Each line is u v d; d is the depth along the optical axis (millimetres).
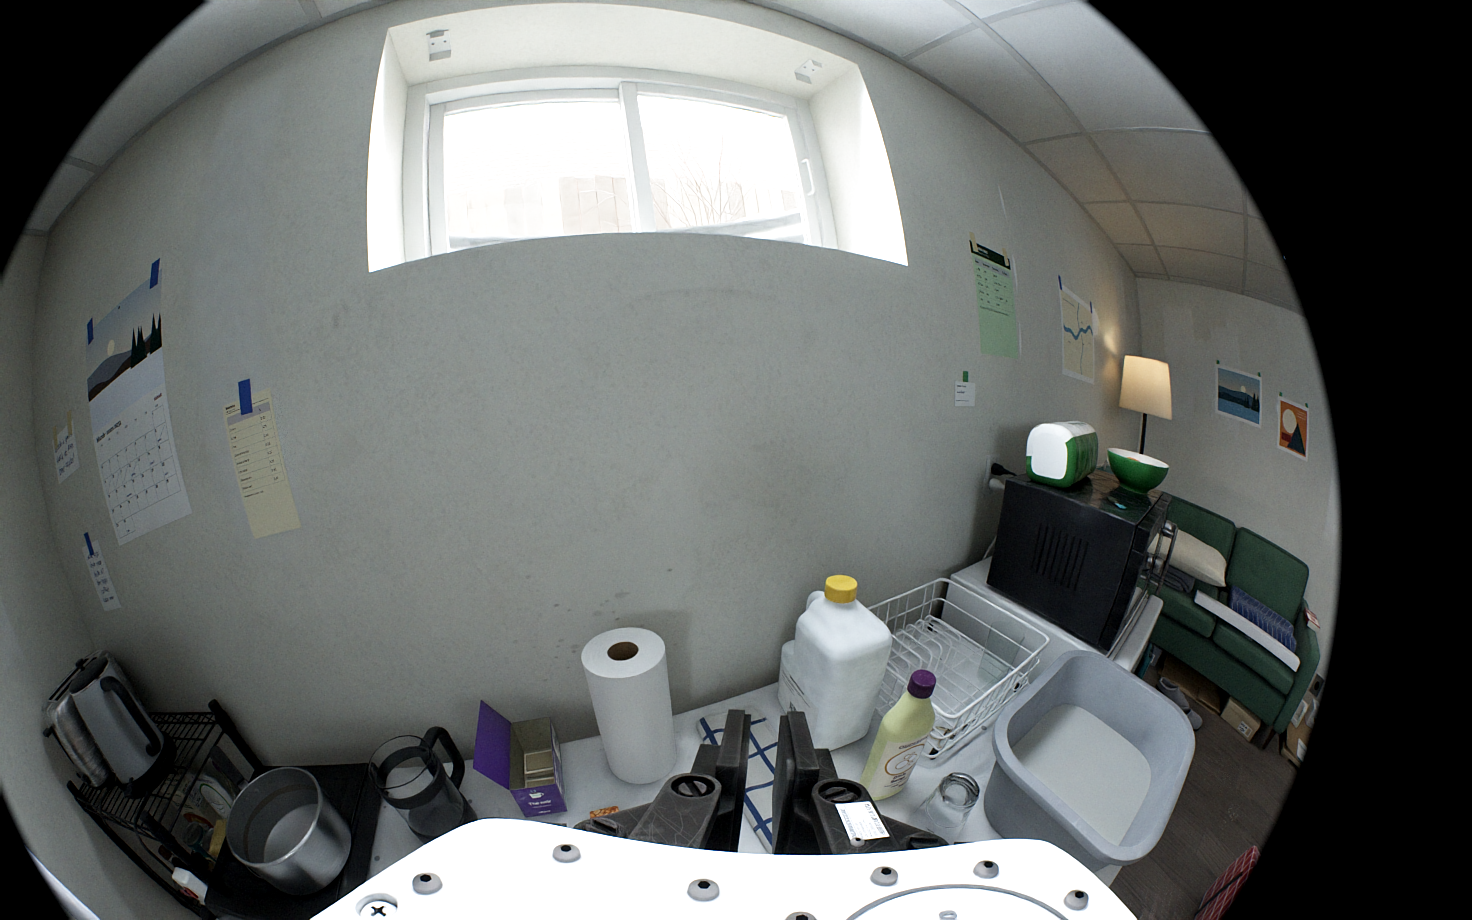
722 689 778
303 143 271
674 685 740
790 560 716
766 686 736
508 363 492
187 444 367
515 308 469
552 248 453
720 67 487
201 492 398
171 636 428
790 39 363
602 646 543
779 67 465
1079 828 192
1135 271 880
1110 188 423
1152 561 439
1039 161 543
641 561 636
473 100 472
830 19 315
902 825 59
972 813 381
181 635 436
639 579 646
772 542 691
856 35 345
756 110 588
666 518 624
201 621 448
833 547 735
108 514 317
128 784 204
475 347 473
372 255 399
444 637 590
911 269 589
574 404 533
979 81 336
